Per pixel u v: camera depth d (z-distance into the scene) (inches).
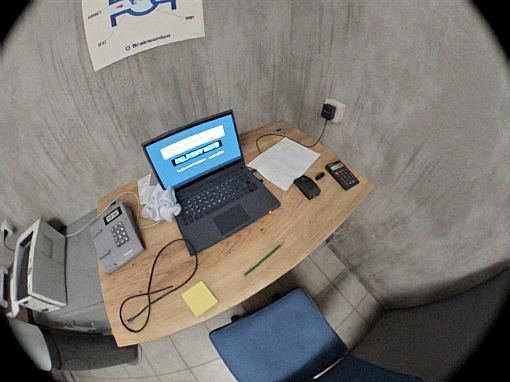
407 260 19.63
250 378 11.60
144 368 16.10
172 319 11.46
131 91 16.61
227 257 16.80
